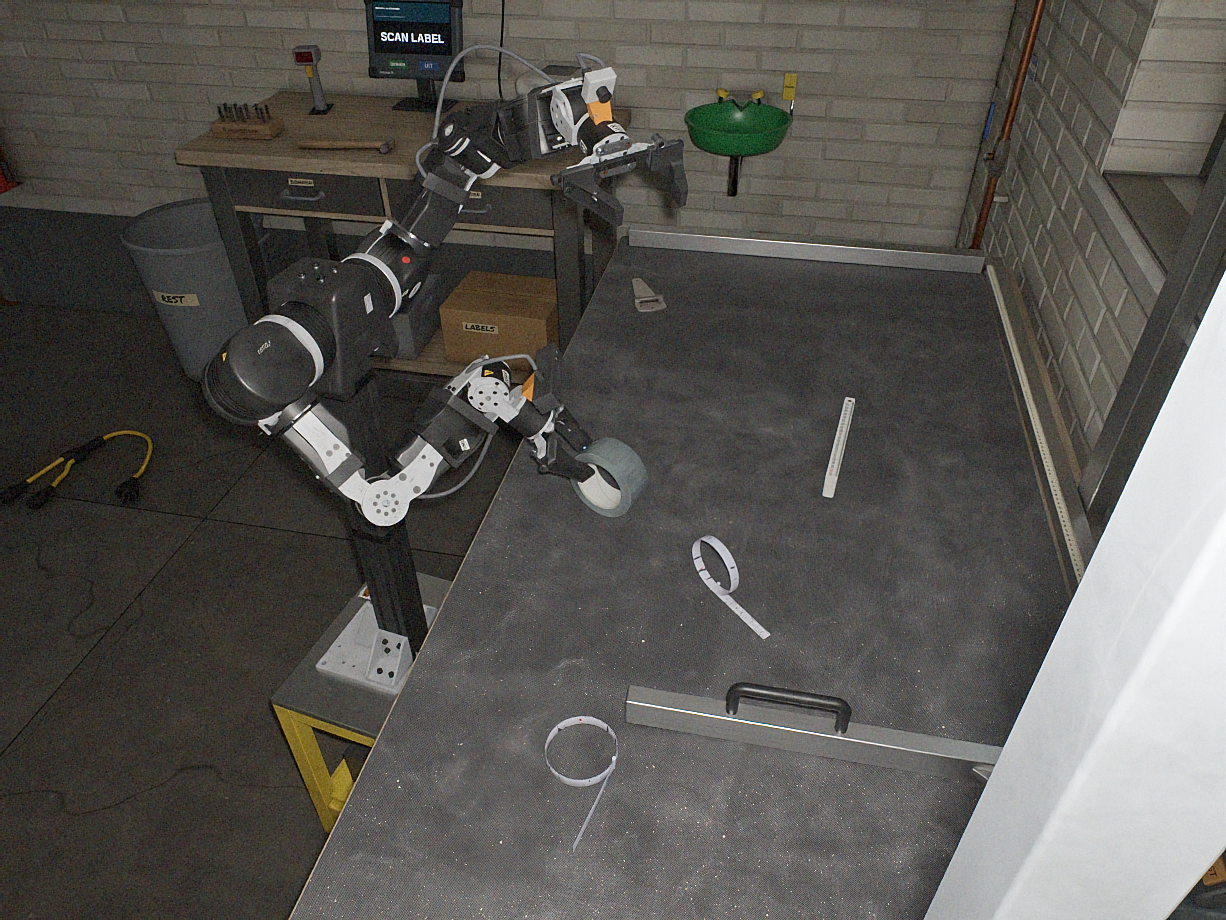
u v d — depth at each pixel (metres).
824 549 1.236
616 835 0.904
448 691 1.049
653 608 1.151
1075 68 1.735
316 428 1.074
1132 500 0.167
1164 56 1.392
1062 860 0.196
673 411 1.509
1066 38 1.831
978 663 1.074
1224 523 0.135
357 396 1.247
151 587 2.397
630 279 1.910
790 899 0.851
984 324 1.737
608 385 1.576
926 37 2.412
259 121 2.508
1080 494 1.292
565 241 2.402
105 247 3.456
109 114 3.091
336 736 2.016
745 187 2.776
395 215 1.267
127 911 1.707
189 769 1.952
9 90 3.116
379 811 0.928
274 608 2.331
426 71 2.629
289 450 2.884
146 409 3.082
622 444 1.256
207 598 2.362
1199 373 0.147
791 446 1.427
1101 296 1.449
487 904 0.850
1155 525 0.156
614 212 1.023
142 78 2.979
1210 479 0.139
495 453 2.859
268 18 2.762
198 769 1.952
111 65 2.977
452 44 2.582
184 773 1.945
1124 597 0.166
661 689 1.049
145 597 2.368
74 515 2.637
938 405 1.515
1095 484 1.240
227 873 1.765
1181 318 1.063
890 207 2.719
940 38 2.407
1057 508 1.266
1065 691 0.189
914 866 0.875
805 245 1.957
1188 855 0.185
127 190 3.270
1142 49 1.395
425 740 0.996
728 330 1.729
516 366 2.843
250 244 2.661
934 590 1.171
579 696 1.042
